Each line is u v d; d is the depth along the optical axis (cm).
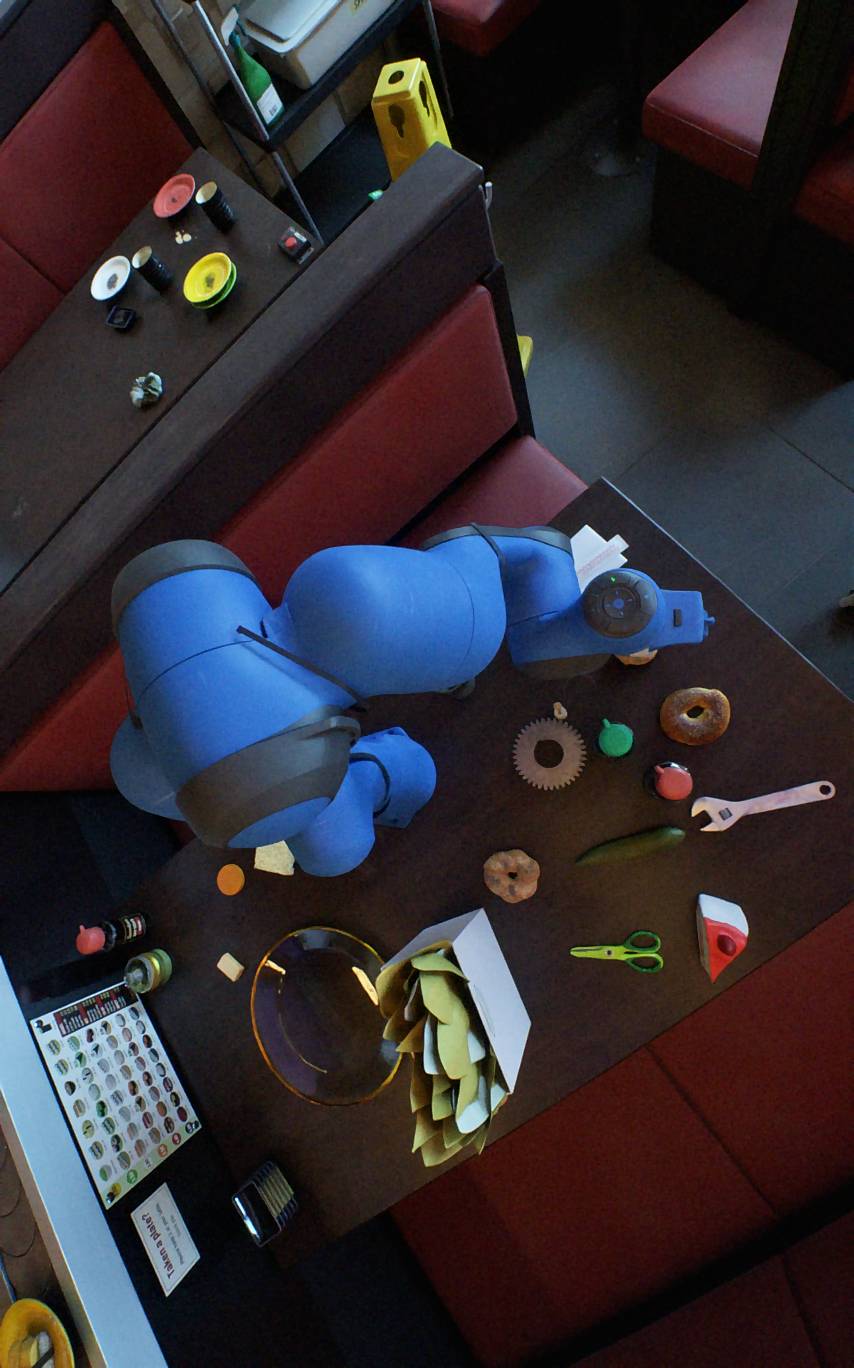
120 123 162.1
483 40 163.4
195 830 29.7
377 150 203.4
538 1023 83.2
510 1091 64.4
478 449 120.2
